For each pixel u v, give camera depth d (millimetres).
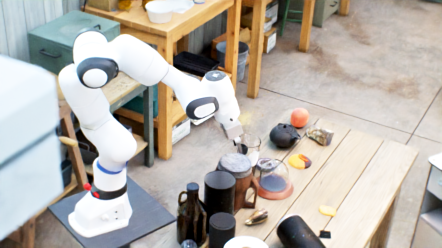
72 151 3139
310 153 2629
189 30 3804
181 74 2254
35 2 3448
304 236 2065
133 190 2545
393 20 5984
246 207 2328
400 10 6193
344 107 4629
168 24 3594
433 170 2584
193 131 4281
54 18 3613
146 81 2067
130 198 2503
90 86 1972
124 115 4020
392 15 6082
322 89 4834
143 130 4082
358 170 2547
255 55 4495
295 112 2749
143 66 2026
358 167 2564
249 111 4525
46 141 288
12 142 266
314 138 2705
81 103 2069
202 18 3898
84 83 1961
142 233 2342
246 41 5176
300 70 5072
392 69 5158
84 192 2521
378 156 2633
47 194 299
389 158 2625
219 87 2185
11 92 264
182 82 2262
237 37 4355
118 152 2154
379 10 6170
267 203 2352
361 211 2338
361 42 5553
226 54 4410
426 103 4730
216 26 5340
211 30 5285
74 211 2425
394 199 2720
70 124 3048
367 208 2354
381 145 2703
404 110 4632
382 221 2799
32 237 3051
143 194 2527
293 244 2072
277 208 2331
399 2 6364
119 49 1991
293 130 2623
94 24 3453
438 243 2658
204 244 2159
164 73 2092
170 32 3547
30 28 3473
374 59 5292
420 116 4572
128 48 1991
